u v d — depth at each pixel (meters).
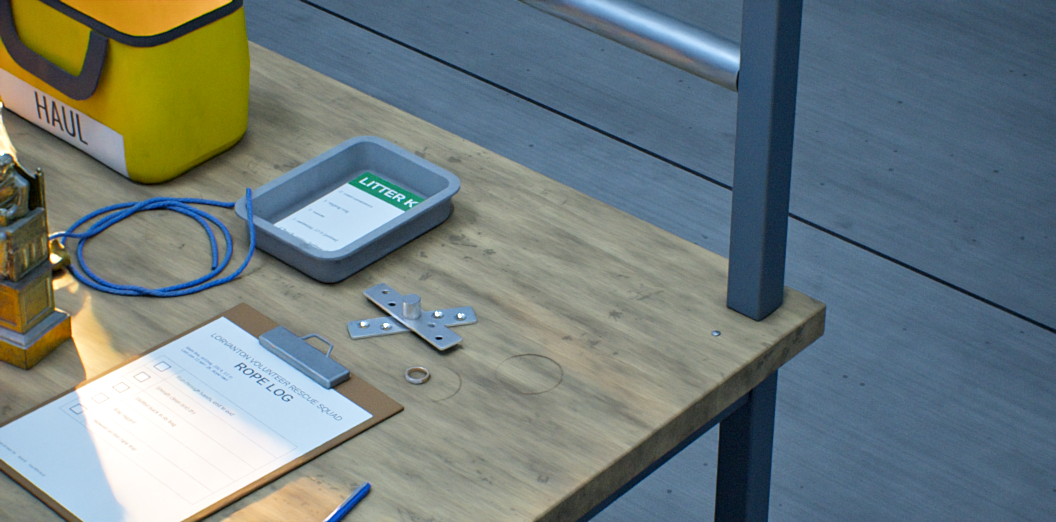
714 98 4.882
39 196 2.697
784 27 2.654
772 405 2.895
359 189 2.981
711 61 2.715
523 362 2.756
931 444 4.110
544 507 2.578
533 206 2.978
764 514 2.965
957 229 4.563
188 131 2.986
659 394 2.717
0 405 2.691
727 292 2.824
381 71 4.942
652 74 4.945
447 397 2.709
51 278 2.743
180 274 2.870
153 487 2.587
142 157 2.973
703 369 2.750
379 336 2.788
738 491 2.929
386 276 2.872
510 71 4.947
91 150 3.029
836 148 4.756
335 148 2.988
